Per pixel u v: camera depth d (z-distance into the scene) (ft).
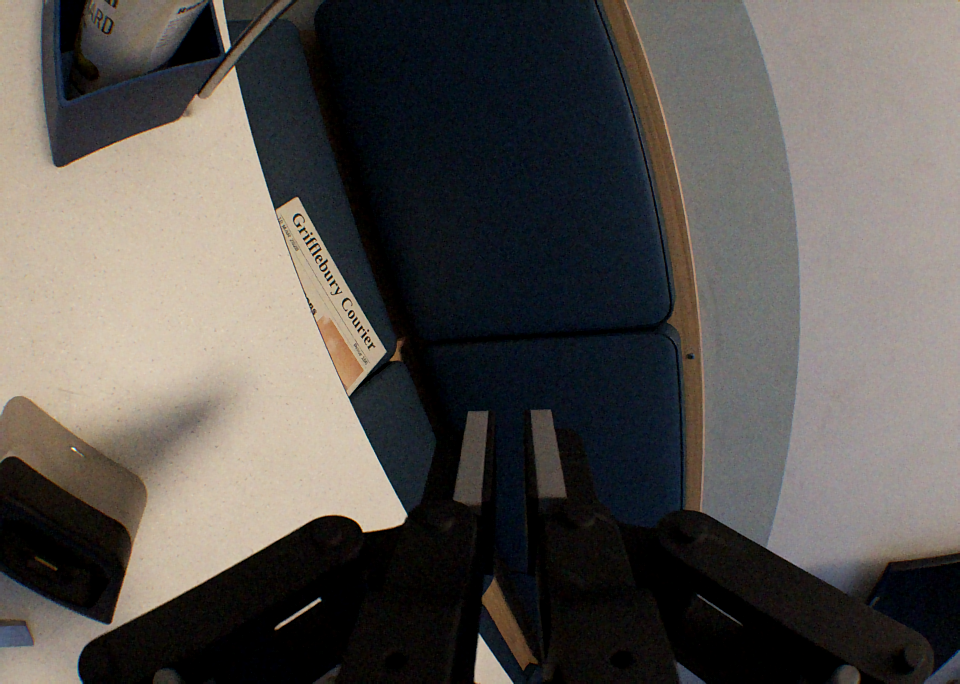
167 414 0.620
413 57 1.606
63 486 0.356
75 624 0.363
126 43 0.285
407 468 2.451
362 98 1.812
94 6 0.203
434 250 2.067
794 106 1.118
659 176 1.550
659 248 1.597
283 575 0.178
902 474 1.398
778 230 1.406
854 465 1.579
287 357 0.851
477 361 2.285
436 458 0.308
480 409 2.432
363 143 1.946
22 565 0.273
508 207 1.796
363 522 1.003
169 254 0.621
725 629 0.185
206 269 0.690
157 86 0.411
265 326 0.806
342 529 0.214
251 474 0.762
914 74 0.676
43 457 0.343
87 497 0.391
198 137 0.639
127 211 0.537
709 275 1.669
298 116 1.793
